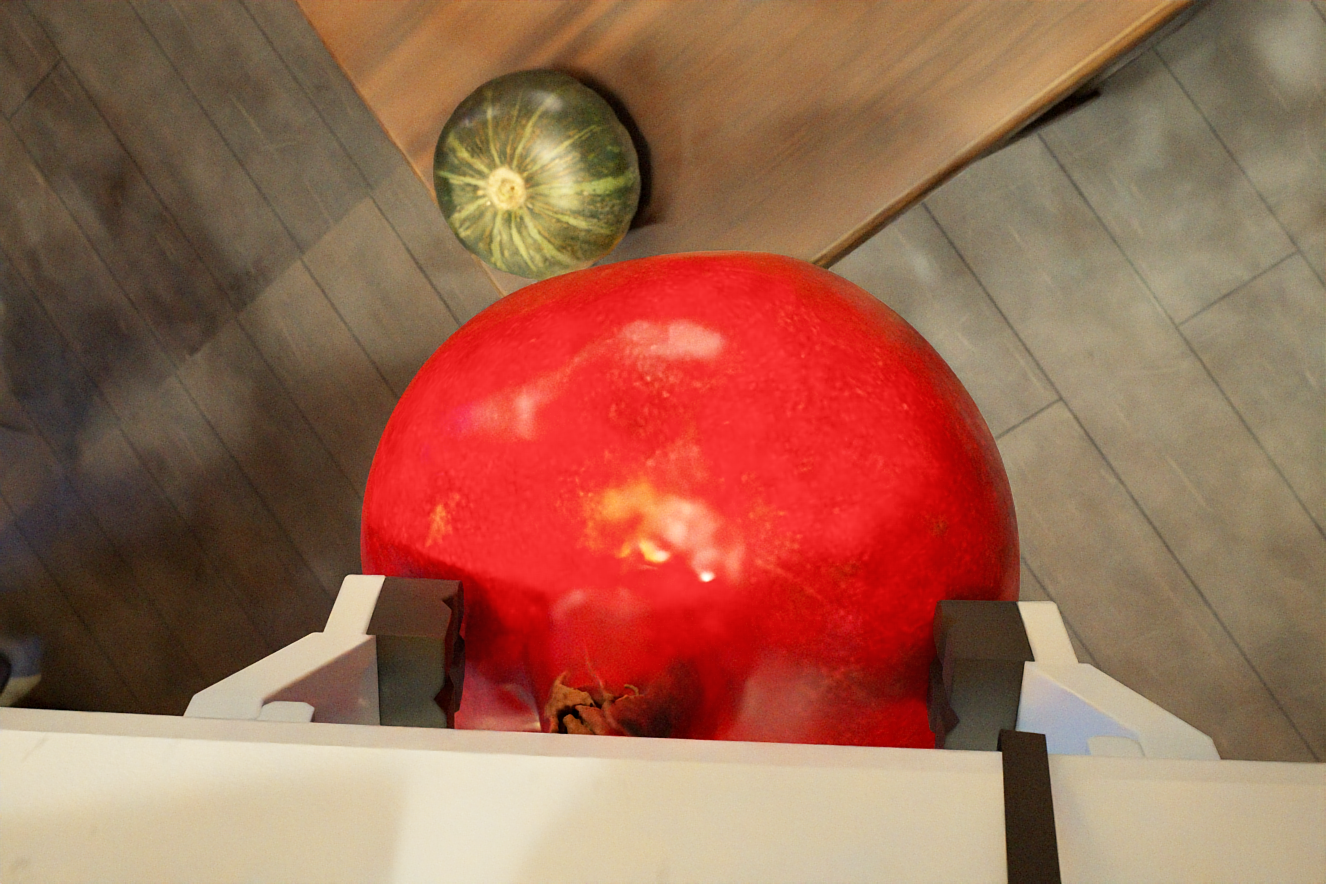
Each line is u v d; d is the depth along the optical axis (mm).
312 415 1904
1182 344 1476
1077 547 1565
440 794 163
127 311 1981
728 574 214
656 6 614
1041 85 563
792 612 215
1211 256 1447
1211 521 1506
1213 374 1472
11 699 2246
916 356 234
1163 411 1498
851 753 172
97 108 1921
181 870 152
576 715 210
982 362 1558
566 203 587
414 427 235
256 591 2009
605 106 596
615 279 233
